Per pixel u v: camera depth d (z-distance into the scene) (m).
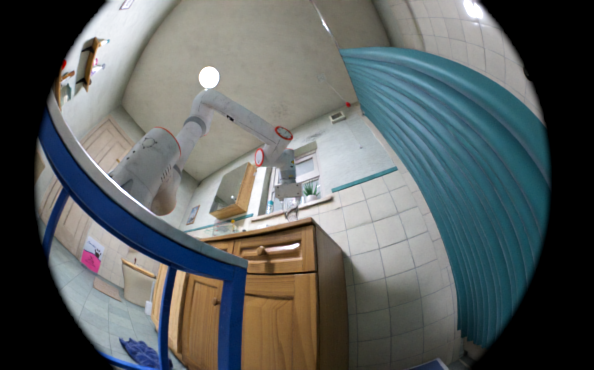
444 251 0.410
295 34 1.042
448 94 0.195
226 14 0.786
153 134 0.232
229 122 1.822
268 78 1.421
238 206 1.255
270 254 0.455
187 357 0.227
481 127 0.122
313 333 0.237
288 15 0.872
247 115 0.522
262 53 1.197
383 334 0.337
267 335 0.270
